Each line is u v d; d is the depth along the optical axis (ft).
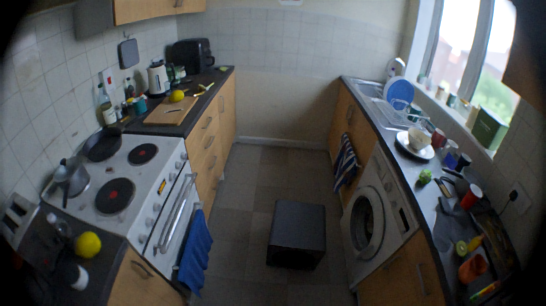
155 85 3.959
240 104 7.018
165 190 2.570
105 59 2.867
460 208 1.954
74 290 1.009
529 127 1.256
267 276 4.128
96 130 2.923
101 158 2.416
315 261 3.797
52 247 1.091
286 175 6.736
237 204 5.709
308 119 7.214
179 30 5.433
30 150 1.472
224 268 4.203
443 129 3.610
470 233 1.691
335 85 6.354
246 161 7.166
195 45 4.821
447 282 1.291
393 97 4.119
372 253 3.065
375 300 2.671
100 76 2.800
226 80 5.324
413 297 1.799
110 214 1.811
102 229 1.666
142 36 3.859
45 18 1.183
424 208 2.089
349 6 4.741
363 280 3.370
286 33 5.461
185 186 3.249
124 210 1.907
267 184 6.382
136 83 4.082
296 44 5.649
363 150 4.305
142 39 3.894
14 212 0.915
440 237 1.717
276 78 6.373
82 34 1.951
